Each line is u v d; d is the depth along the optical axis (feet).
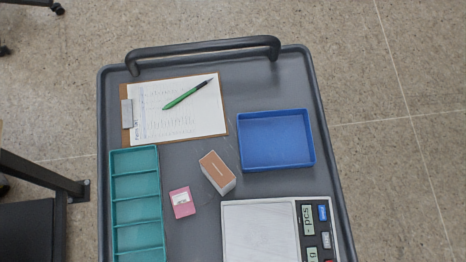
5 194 5.219
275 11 6.282
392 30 6.174
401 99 5.756
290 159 2.506
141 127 2.571
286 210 2.230
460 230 5.104
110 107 2.633
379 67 5.940
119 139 2.554
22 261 4.256
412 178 5.341
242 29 6.158
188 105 2.629
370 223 5.126
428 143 5.520
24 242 4.326
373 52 6.031
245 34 6.126
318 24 6.202
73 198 5.188
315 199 2.326
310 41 6.091
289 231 2.189
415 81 5.861
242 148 2.529
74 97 5.724
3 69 5.876
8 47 6.010
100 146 2.463
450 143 5.522
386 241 5.048
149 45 6.042
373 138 5.539
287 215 2.220
